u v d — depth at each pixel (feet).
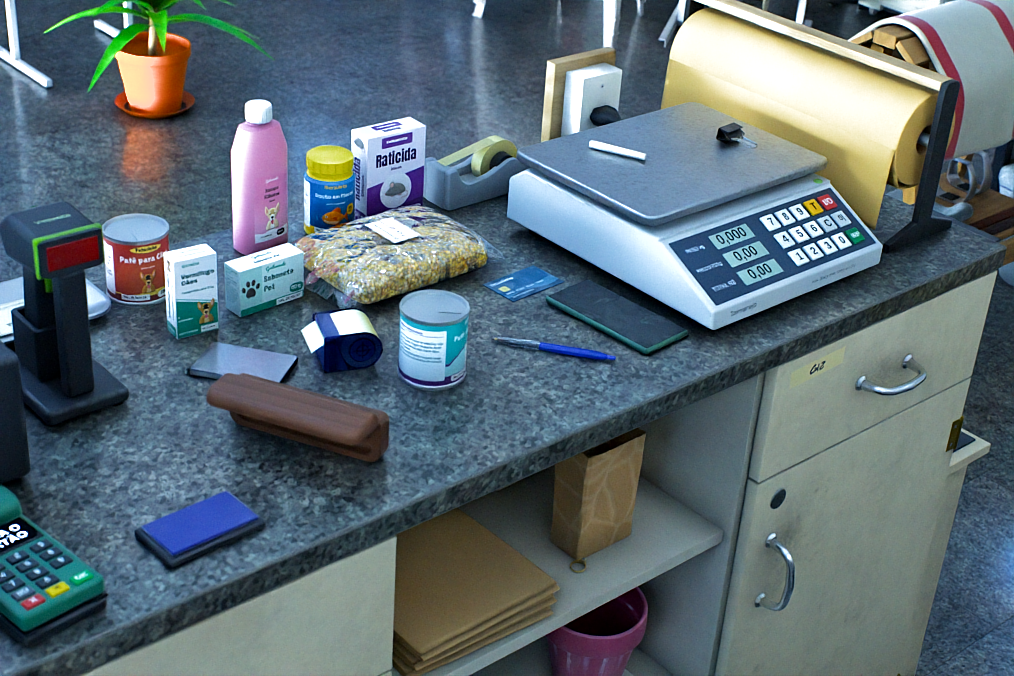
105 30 17.562
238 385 4.896
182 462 4.871
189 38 17.654
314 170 6.177
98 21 17.678
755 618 6.602
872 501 6.875
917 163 6.546
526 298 5.984
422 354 5.280
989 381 11.967
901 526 7.180
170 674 4.393
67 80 16.258
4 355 4.508
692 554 6.234
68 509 4.620
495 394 5.350
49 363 5.093
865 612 7.312
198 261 5.439
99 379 5.144
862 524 6.904
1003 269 13.520
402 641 5.448
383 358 5.514
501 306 5.913
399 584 5.689
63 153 14.606
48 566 4.207
